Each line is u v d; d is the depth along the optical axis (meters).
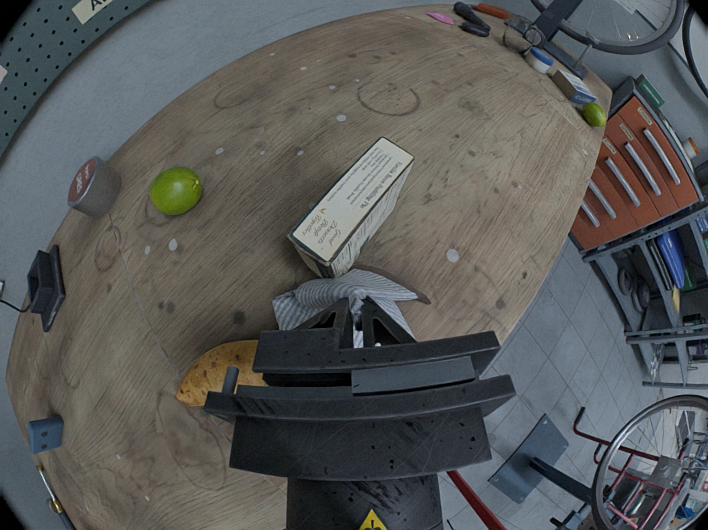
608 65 0.529
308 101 0.291
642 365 1.061
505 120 0.307
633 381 1.030
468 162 0.277
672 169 0.386
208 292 0.225
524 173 0.281
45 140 0.123
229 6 0.214
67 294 0.206
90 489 0.122
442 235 0.251
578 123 0.339
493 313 0.234
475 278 0.242
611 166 0.690
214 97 0.293
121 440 0.169
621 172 0.672
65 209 0.231
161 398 0.193
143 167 0.259
